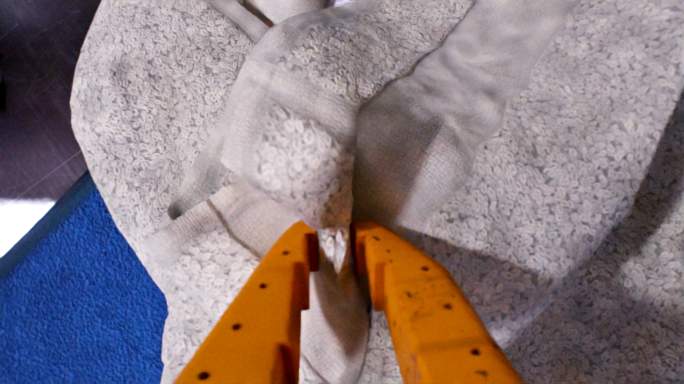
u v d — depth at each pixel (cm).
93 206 17.3
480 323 7.7
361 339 10.9
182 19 14.8
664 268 13.3
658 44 12.1
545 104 12.5
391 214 10.6
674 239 13.6
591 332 13.4
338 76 11.4
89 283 17.3
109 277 17.2
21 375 17.7
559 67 13.1
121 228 14.0
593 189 11.1
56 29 18.3
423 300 8.1
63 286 17.5
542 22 14.3
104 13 14.8
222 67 14.9
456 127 11.4
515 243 10.7
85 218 17.4
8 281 17.8
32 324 17.6
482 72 13.4
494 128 11.7
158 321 16.8
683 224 13.7
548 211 10.9
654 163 14.3
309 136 8.8
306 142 8.8
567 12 14.3
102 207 17.3
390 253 9.2
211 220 10.9
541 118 12.1
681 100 14.3
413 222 10.6
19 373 17.7
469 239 10.6
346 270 10.1
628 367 13.1
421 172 10.6
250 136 8.9
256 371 6.9
